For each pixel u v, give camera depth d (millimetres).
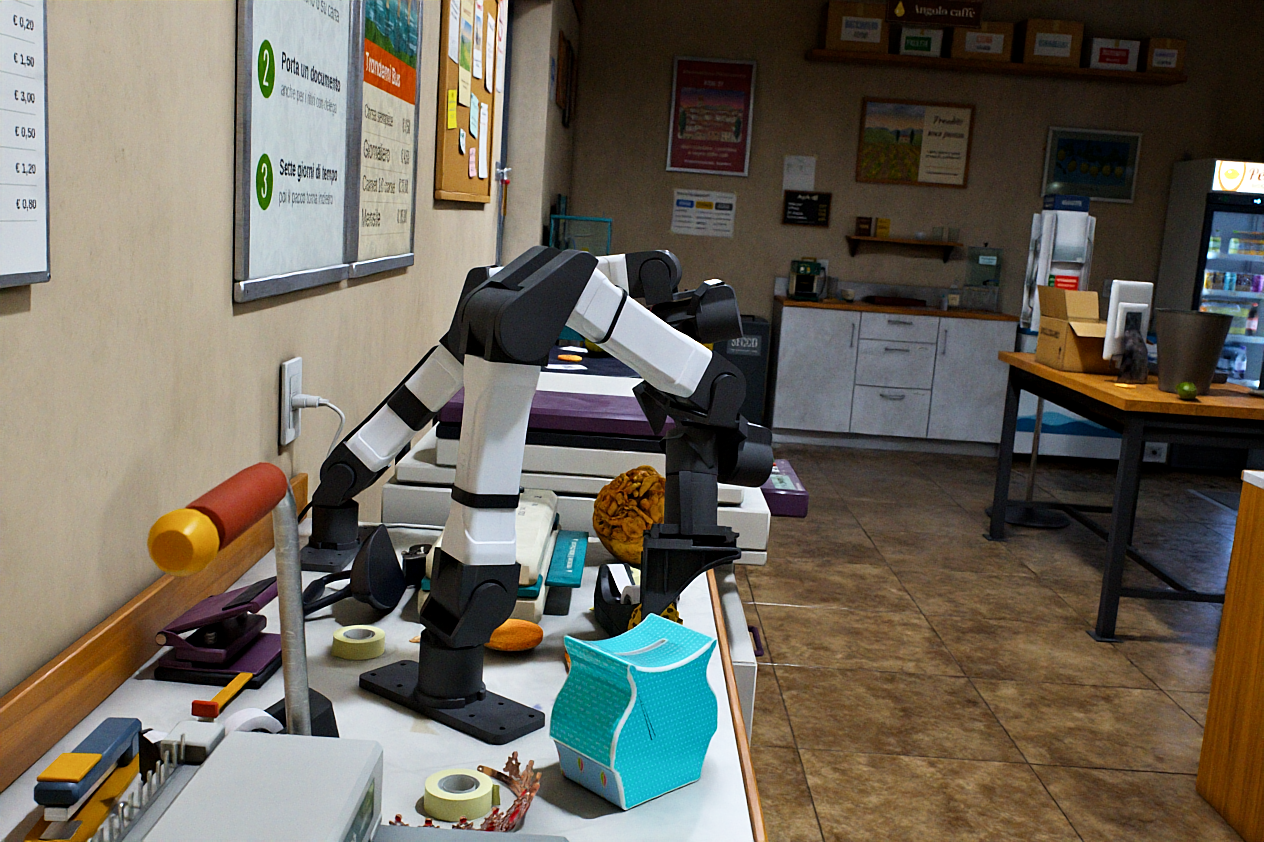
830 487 6578
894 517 5988
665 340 1226
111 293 1135
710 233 8093
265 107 1529
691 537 1249
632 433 1853
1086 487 7067
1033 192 8047
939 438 7761
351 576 1405
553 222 6154
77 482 1091
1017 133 7983
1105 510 5672
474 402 1137
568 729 1014
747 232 8093
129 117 1148
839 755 3236
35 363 999
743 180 8036
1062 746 3395
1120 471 4264
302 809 768
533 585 1406
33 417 1002
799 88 7937
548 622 1445
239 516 736
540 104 5799
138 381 1211
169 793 801
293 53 1633
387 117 2248
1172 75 7668
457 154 3092
